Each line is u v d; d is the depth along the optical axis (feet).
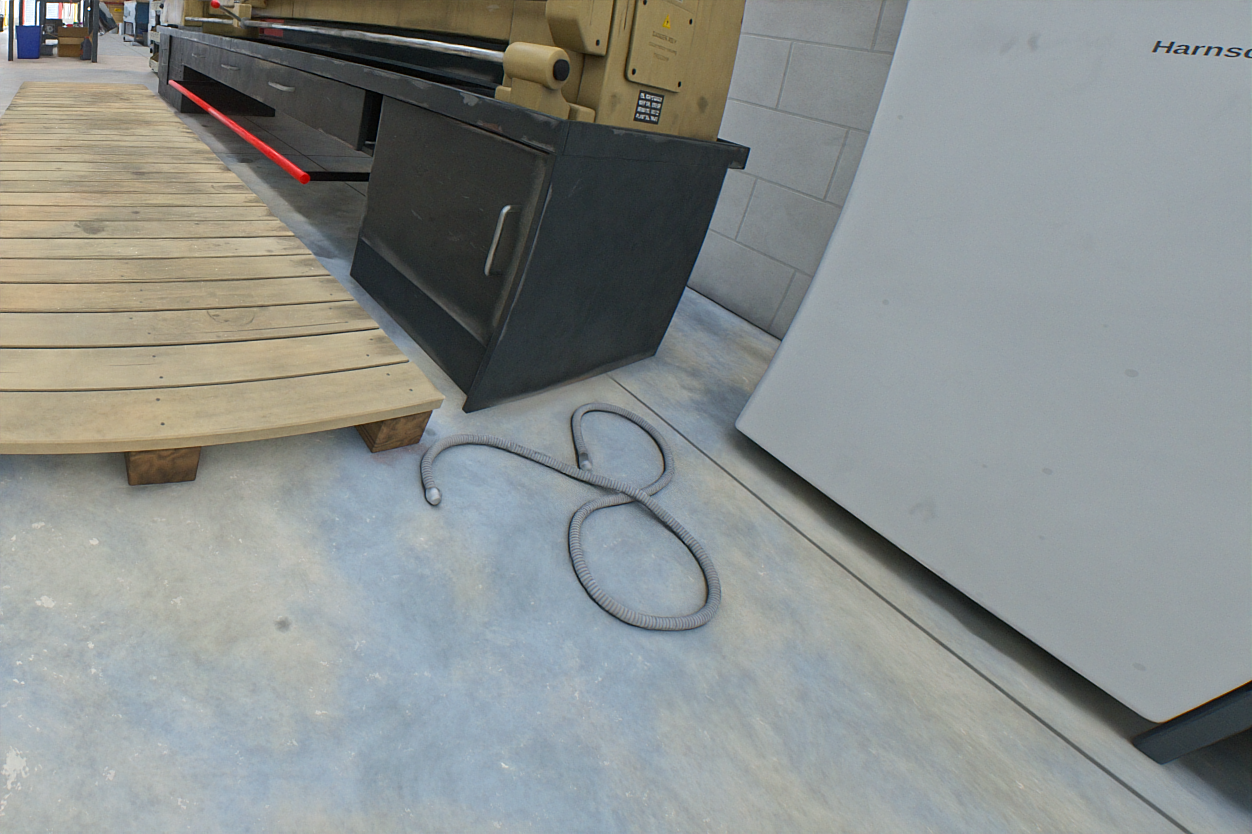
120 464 2.120
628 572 1.283
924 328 0.897
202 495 1.965
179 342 2.546
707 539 1.289
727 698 0.734
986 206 0.720
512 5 2.620
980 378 0.690
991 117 0.699
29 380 2.197
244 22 6.337
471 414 2.358
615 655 1.002
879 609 0.736
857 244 1.197
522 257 2.083
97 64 18.645
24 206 4.191
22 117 7.552
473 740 0.894
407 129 3.135
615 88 2.004
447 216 2.740
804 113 2.412
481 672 1.095
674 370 2.455
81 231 3.781
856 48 1.945
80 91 10.172
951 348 0.795
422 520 1.759
